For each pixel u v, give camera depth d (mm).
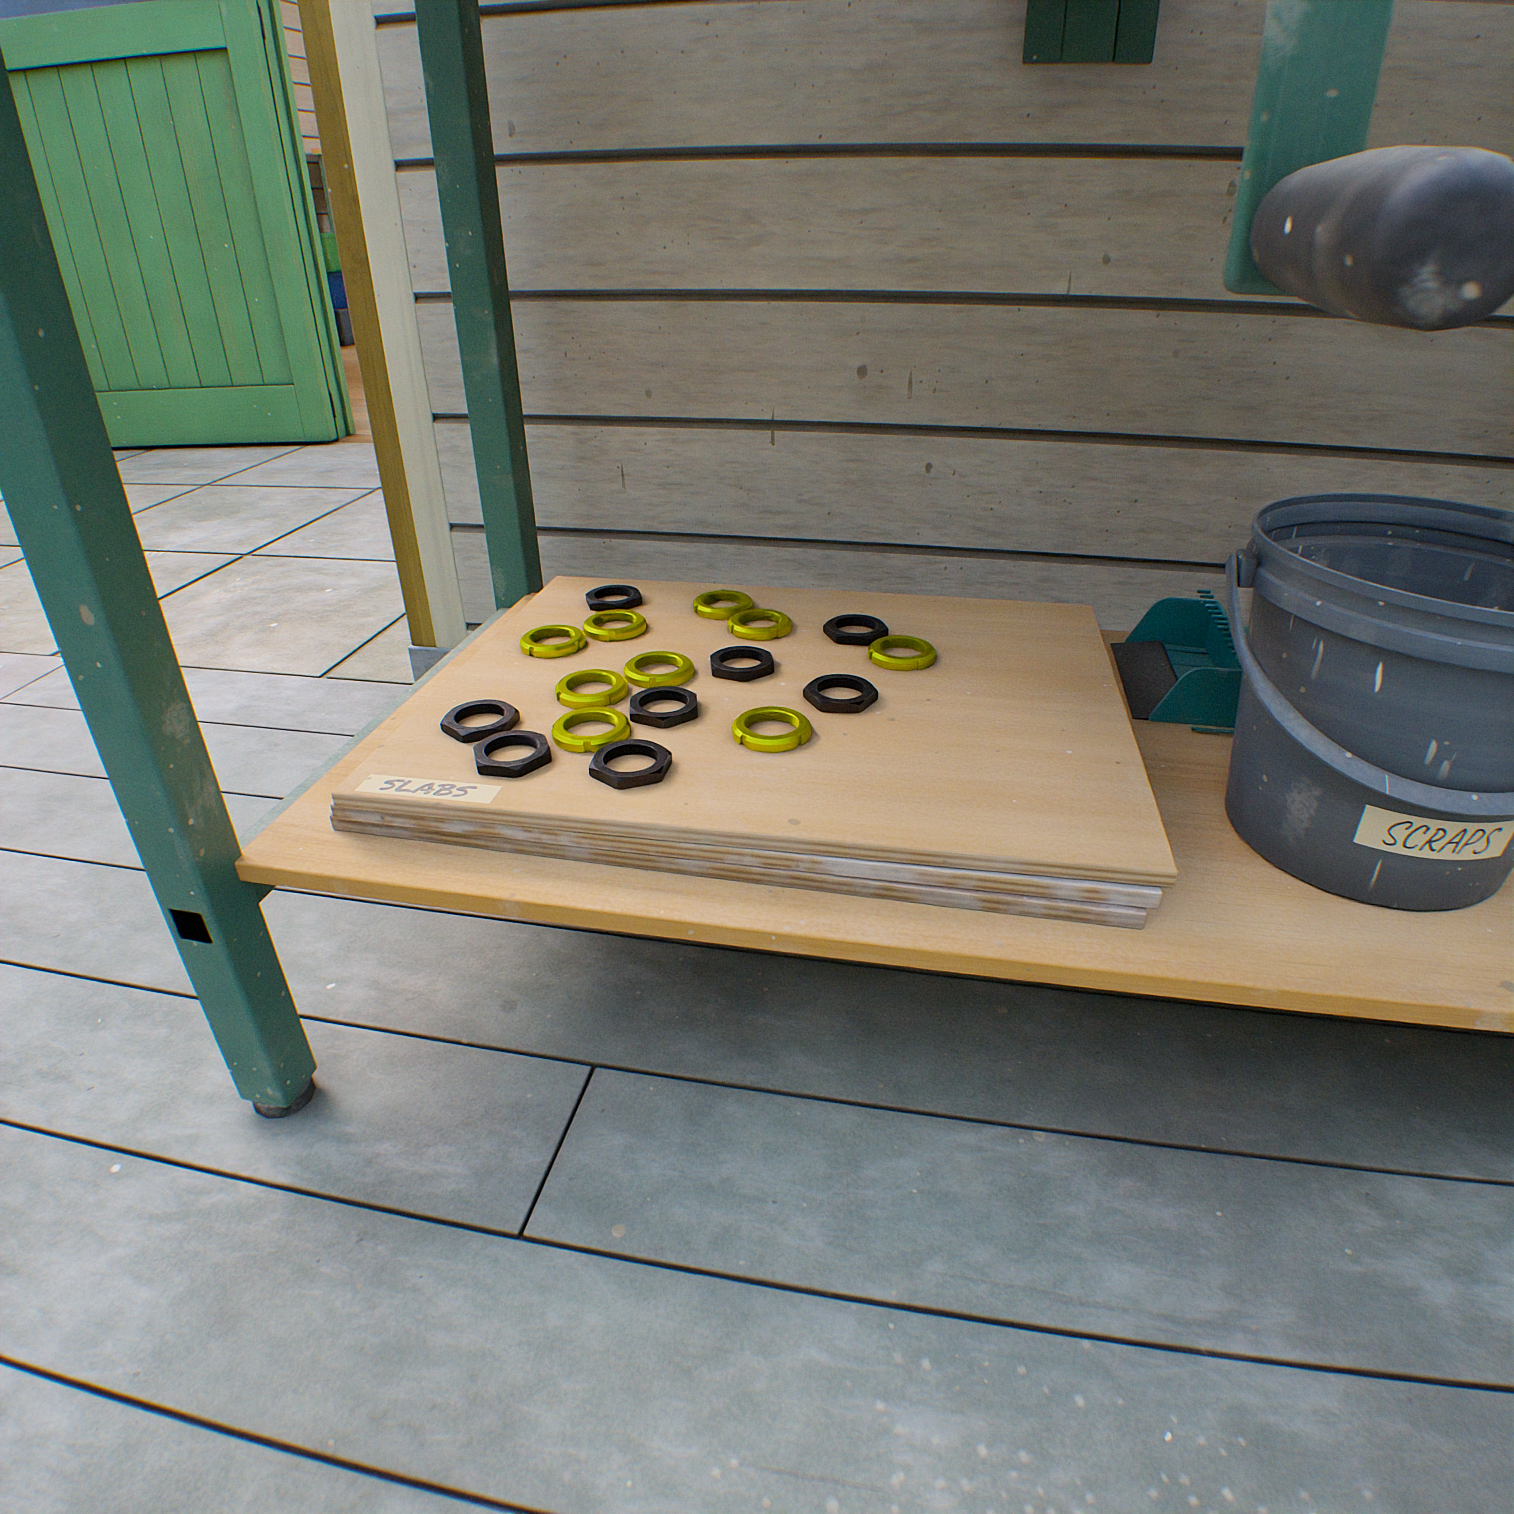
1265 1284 555
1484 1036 720
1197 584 953
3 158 390
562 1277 568
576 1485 469
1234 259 237
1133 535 942
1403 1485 456
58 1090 686
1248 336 834
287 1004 652
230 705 1236
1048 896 533
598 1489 468
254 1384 509
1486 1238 573
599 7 804
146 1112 671
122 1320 538
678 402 963
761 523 1009
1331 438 862
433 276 944
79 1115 667
